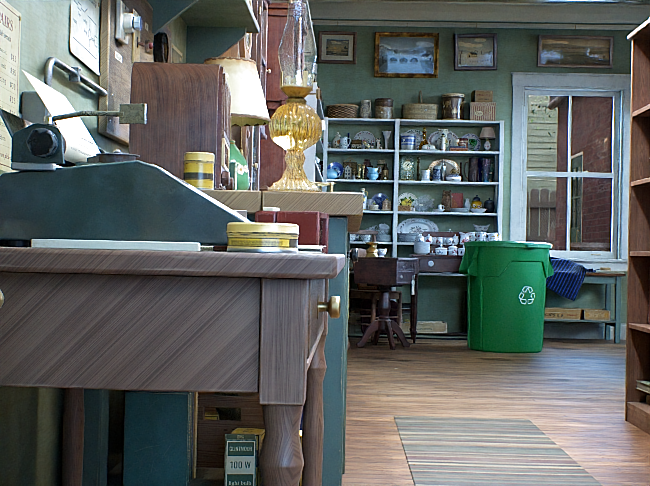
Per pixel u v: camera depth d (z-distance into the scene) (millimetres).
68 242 1052
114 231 1204
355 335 9391
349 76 9938
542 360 7648
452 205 9857
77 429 1947
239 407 2506
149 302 1051
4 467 1791
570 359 7772
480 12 9864
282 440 1041
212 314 1049
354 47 9899
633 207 4860
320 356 1938
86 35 2257
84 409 2096
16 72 1802
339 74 9940
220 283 1050
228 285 1049
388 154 9909
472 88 9904
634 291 4854
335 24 9934
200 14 3399
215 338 1049
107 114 1171
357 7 9873
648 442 4300
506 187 9882
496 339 8171
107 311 1052
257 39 4682
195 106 2209
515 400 5475
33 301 1054
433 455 3892
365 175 9817
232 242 1057
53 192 1205
